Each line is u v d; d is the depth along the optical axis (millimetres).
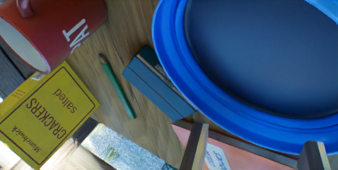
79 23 316
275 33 223
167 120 475
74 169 1091
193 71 310
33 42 284
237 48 258
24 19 283
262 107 301
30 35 282
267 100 287
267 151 355
